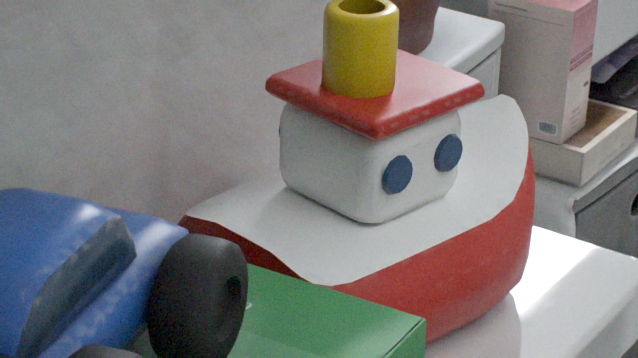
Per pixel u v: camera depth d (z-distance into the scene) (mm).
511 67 1789
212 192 397
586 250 395
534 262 389
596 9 1774
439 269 337
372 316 301
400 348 293
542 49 1759
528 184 365
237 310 285
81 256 253
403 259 333
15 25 320
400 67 349
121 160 362
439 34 1701
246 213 344
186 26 369
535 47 1763
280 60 407
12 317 241
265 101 406
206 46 377
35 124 333
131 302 269
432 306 337
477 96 343
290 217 342
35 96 331
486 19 1746
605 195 1861
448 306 341
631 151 1896
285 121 346
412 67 350
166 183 379
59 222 256
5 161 328
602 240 1893
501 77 1801
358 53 329
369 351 290
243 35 389
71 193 350
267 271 315
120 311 265
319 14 417
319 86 339
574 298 374
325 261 328
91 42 341
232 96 393
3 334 241
